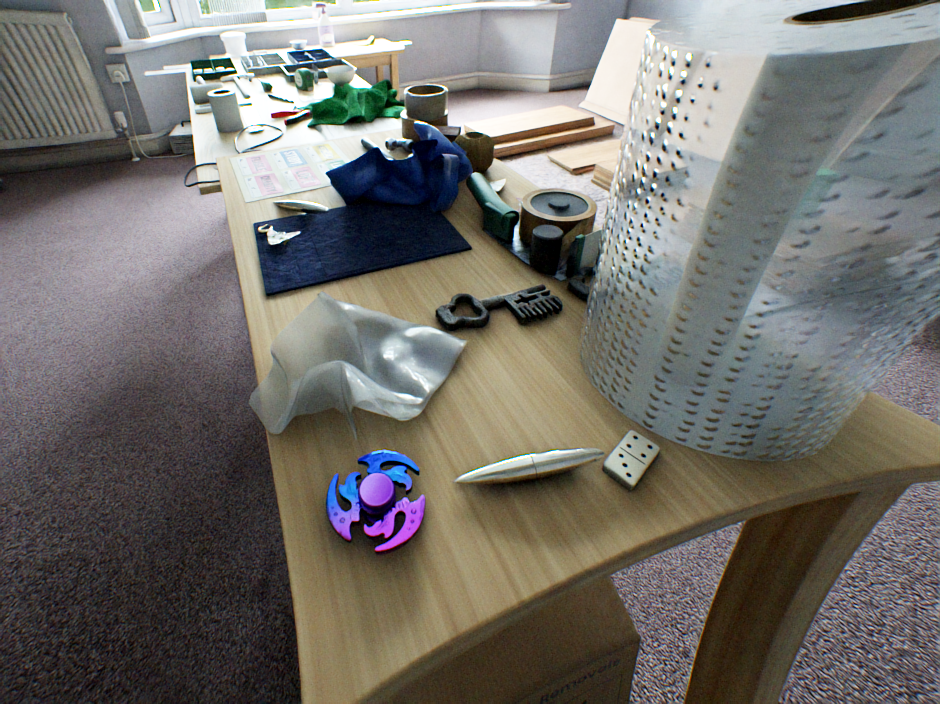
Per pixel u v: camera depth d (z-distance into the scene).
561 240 0.596
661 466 0.401
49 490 1.212
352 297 0.596
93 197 2.537
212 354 1.549
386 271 0.639
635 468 0.390
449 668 0.673
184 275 1.920
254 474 1.200
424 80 3.827
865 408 0.452
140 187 2.622
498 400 0.458
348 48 3.222
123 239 2.172
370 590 0.335
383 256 0.662
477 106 3.601
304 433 0.437
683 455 0.408
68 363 1.550
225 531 1.095
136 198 2.512
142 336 1.635
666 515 0.370
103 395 1.434
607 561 0.346
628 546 0.353
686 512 0.372
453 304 0.559
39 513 1.172
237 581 1.015
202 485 1.185
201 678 0.916
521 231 0.681
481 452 0.414
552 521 0.367
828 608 1.002
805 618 0.574
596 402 0.453
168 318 1.706
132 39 2.894
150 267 1.977
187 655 0.940
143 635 0.971
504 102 3.651
